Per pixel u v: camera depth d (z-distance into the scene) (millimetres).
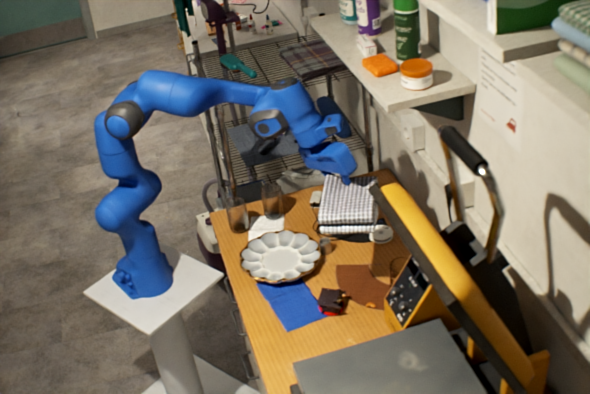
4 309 3360
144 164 4387
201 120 4537
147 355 3008
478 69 1698
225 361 2930
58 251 3727
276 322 1973
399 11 1805
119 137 1977
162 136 4659
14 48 6296
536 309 1591
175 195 4054
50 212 4058
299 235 2256
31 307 3356
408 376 1583
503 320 1417
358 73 1865
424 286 1716
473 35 1170
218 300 3264
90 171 4397
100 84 5496
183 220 3838
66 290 3443
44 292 3446
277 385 1774
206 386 2804
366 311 1962
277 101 1870
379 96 1739
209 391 2779
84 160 4523
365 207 1857
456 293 1187
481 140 1774
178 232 3751
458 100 1817
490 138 1721
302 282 2101
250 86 2010
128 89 2027
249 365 2895
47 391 2871
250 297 2076
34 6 6177
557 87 962
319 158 1959
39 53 6269
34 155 4665
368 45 1920
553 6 1127
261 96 1973
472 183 1865
